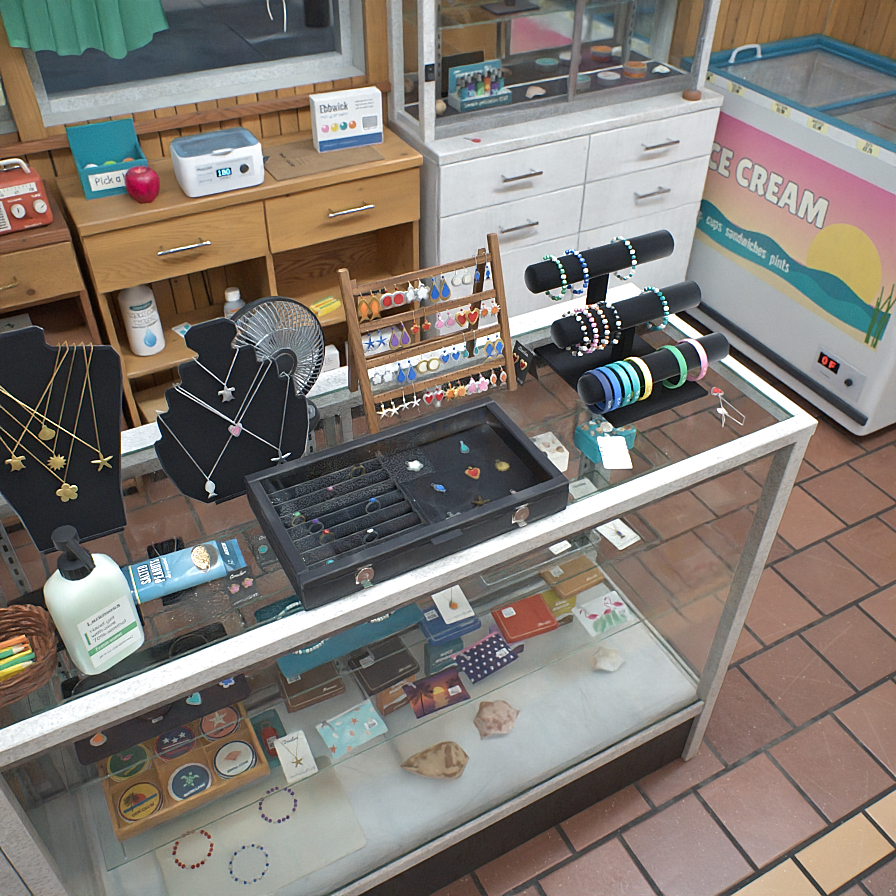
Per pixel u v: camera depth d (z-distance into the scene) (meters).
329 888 1.530
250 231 2.244
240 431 1.167
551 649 1.915
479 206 2.501
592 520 1.204
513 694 1.829
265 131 2.408
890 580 2.370
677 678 1.863
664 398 1.372
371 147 2.364
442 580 1.119
